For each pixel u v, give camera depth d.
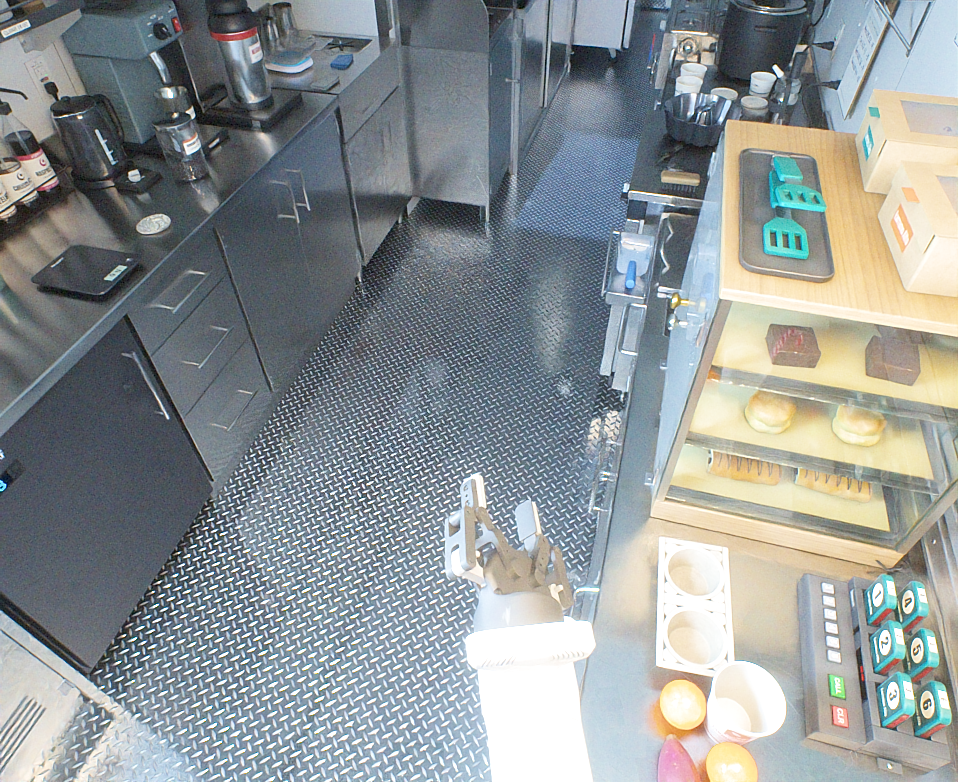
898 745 0.810
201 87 2.210
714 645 0.938
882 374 0.853
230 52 2.114
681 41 2.663
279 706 1.773
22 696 1.519
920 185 0.762
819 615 0.952
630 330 2.284
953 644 0.900
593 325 2.862
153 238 1.750
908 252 0.753
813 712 0.864
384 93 2.821
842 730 0.843
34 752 1.589
